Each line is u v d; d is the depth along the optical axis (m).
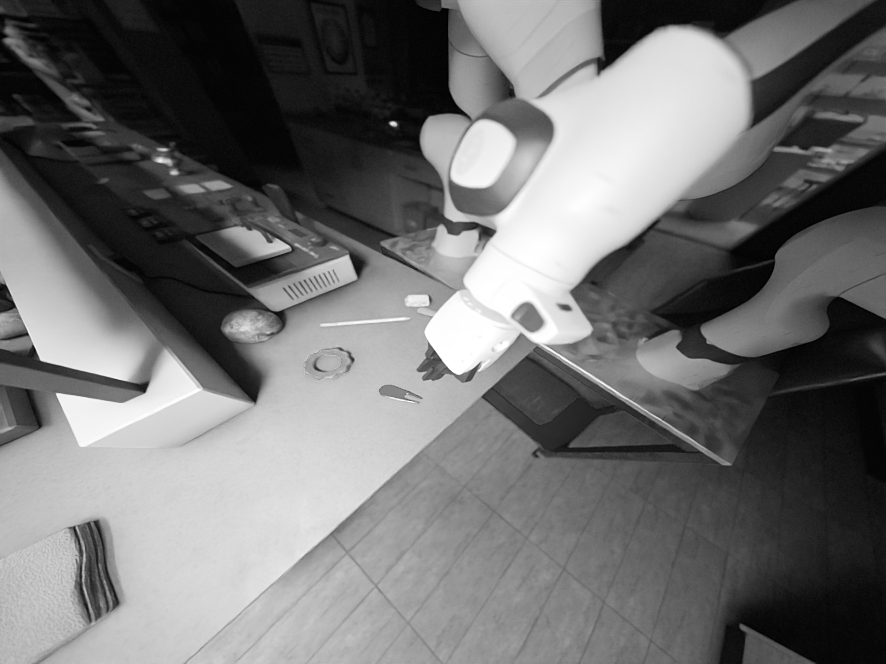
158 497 0.307
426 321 0.542
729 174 0.256
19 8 1.875
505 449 1.166
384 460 0.351
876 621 0.860
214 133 2.498
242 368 0.435
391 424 0.386
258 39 1.660
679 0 1.838
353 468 0.342
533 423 1.051
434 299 0.593
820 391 1.514
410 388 0.430
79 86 2.047
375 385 0.429
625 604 0.849
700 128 0.105
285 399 0.402
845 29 0.156
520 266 0.166
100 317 0.357
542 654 0.765
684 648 0.791
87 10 1.818
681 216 3.336
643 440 1.237
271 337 0.485
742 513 1.053
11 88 3.300
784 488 1.130
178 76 2.123
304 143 2.122
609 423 1.286
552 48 0.201
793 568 0.942
